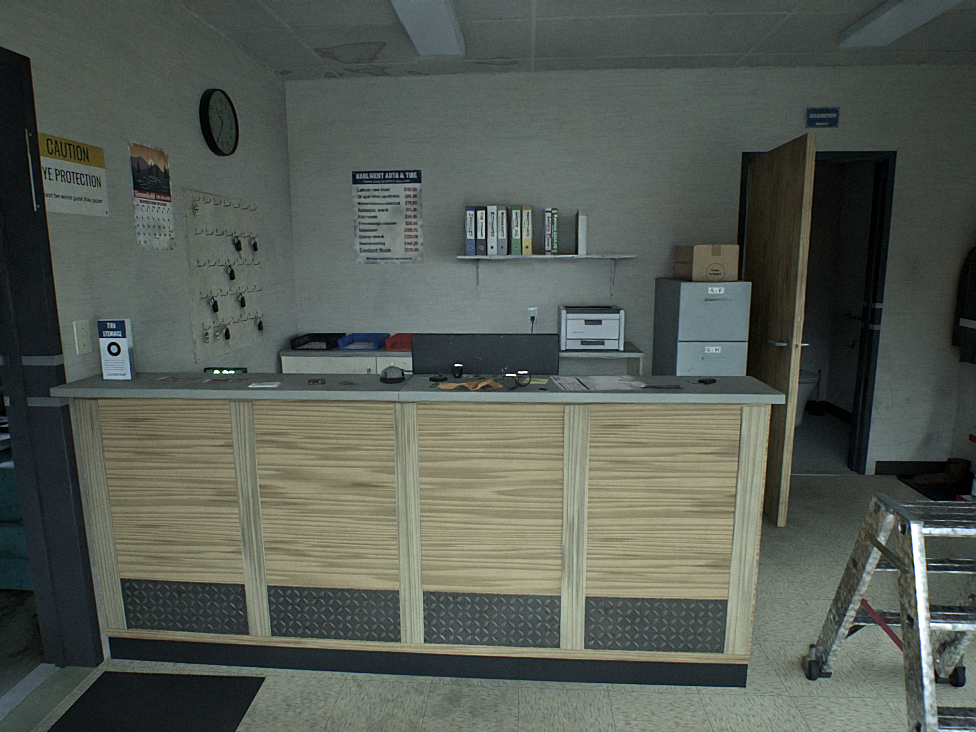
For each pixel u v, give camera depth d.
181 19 2.703
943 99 3.624
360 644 2.126
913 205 3.740
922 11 2.613
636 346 4.017
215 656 2.190
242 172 3.323
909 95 3.635
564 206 3.899
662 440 1.923
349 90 3.873
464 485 1.996
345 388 1.901
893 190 3.733
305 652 2.159
